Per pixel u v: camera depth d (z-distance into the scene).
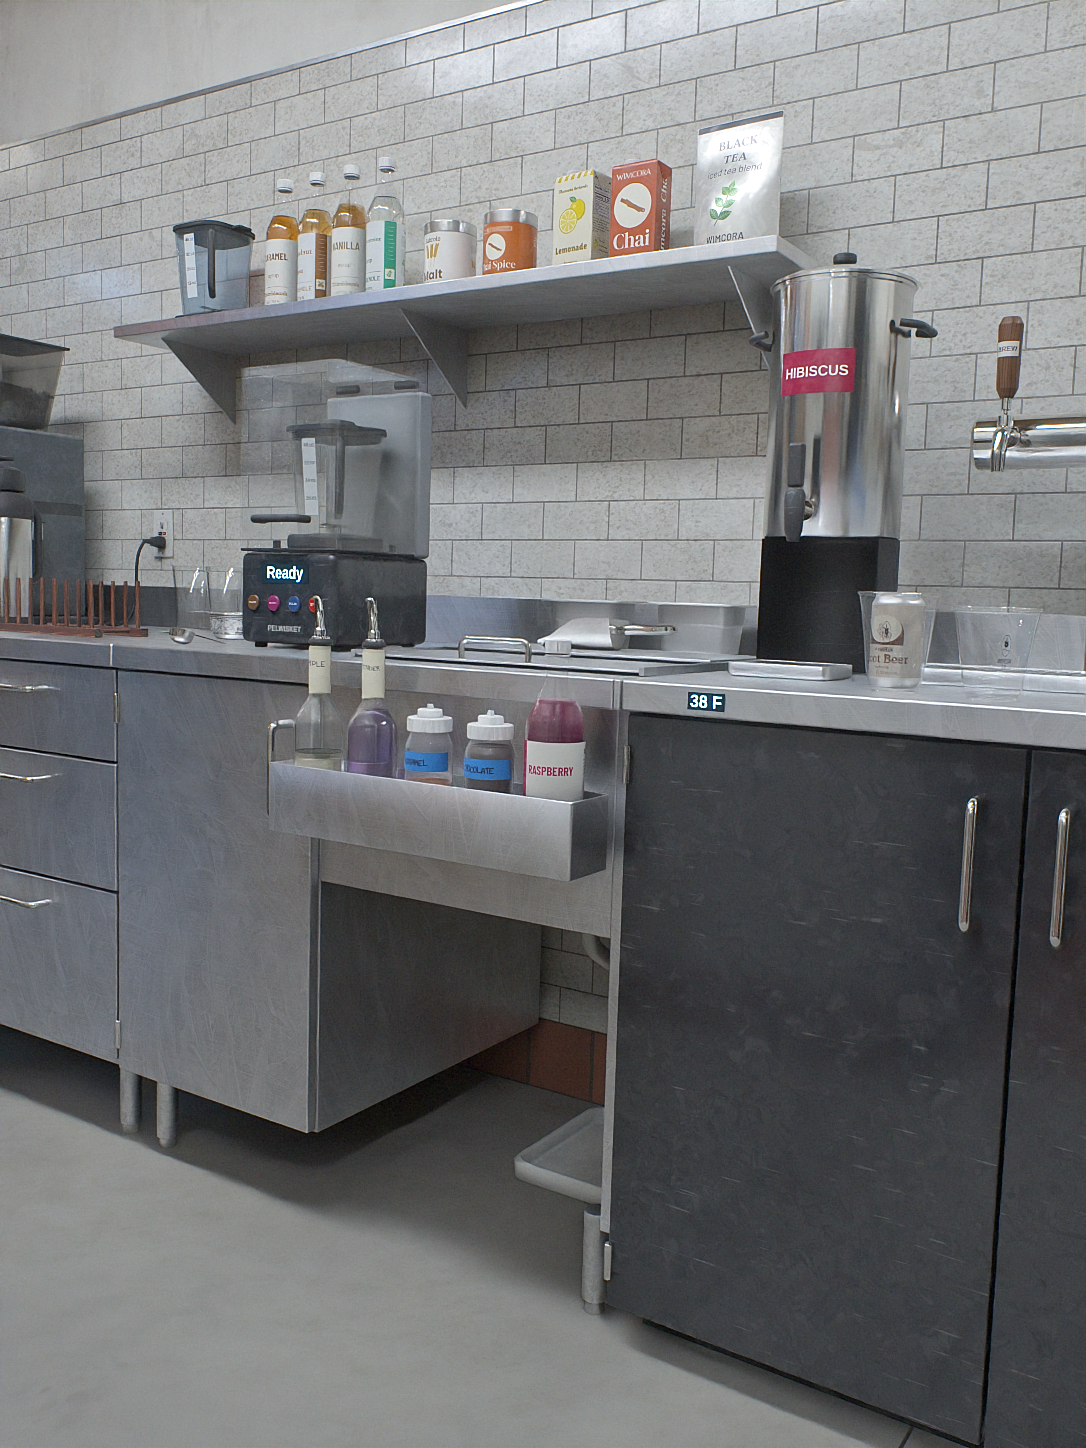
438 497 2.623
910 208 2.058
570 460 2.442
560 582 2.474
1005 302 1.988
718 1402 1.587
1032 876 1.354
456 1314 1.763
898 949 1.440
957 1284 1.429
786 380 1.788
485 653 2.044
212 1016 2.077
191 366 2.802
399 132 2.614
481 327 2.519
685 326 2.291
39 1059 2.657
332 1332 1.711
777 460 1.810
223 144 2.890
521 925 2.452
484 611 2.554
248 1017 2.031
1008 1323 1.400
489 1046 2.391
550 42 2.404
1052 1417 1.381
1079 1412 1.365
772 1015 1.531
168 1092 2.241
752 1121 1.555
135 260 3.078
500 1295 1.815
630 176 2.167
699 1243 1.608
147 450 3.100
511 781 1.662
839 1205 1.500
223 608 2.964
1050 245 1.947
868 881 1.454
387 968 2.110
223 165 2.895
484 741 1.762
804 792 1.490
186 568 3.052
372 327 2.551
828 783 1.473
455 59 2.526
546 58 2.412
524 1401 1.577
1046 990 1.354
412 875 1.850
